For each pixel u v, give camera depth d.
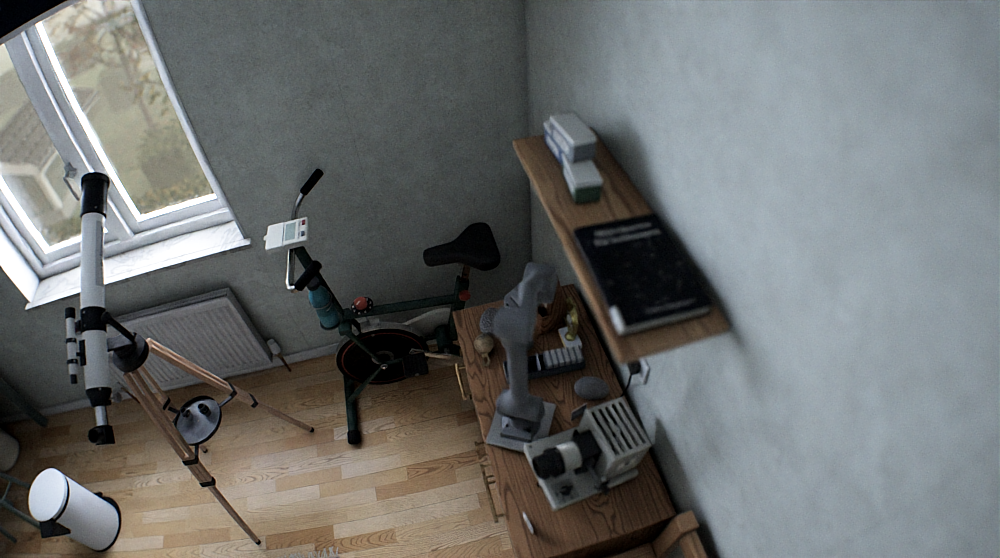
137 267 1.821
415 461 2.136
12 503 1.838
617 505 1.214
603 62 1.074
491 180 2.031
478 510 1.981
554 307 1.538
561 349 1.482
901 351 0.459
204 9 1.241
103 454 2.116
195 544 1.847
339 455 2.158
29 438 2.139
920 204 0.400
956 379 0.384
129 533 1.847
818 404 0.620
